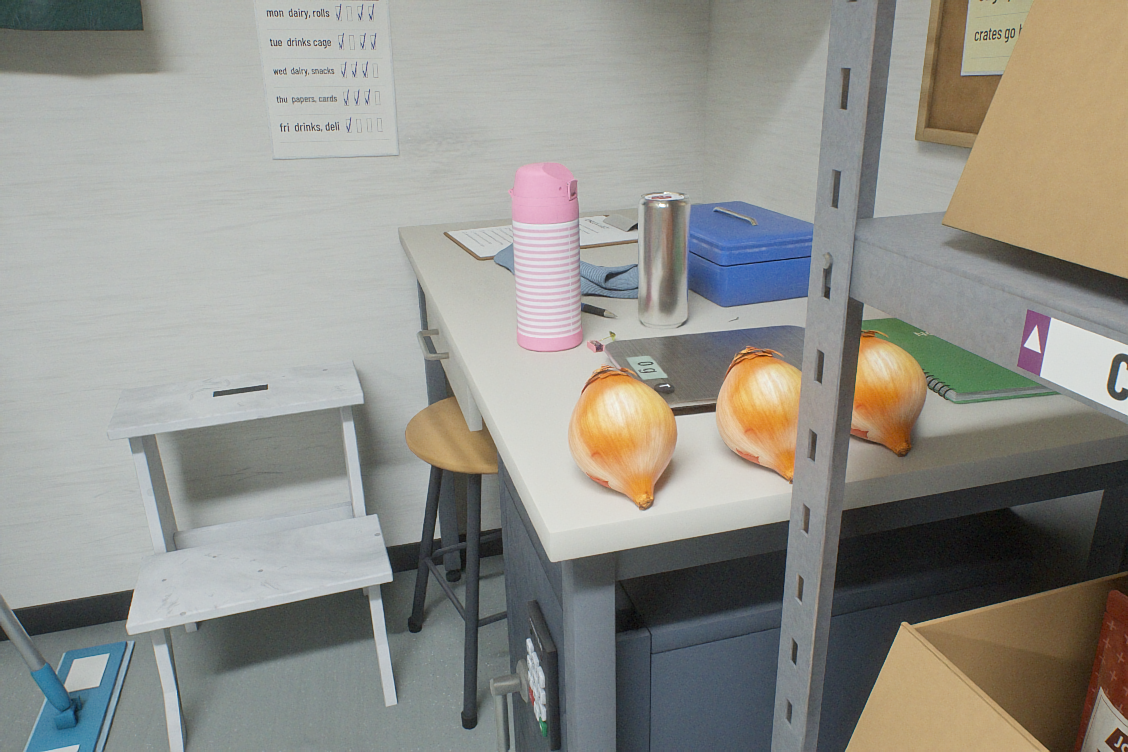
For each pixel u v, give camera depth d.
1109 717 0.451
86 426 1.561
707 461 0.664
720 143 1.616
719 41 1.568
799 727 0.565
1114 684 0.451
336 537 1.498
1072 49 0.348
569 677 0.681
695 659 0.743
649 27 1.576
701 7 1.589
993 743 0.444
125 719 1.449
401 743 1.381
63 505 1.600
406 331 1.657
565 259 0.875
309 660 1.575
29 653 1.359
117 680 1.526
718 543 0.660
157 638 1.355
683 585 0.783
